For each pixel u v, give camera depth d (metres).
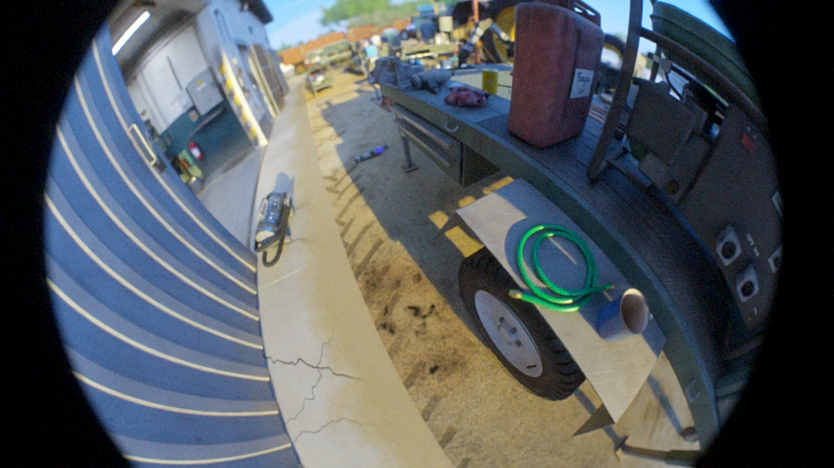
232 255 1.055
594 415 0.277
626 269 0.298
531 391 0.534
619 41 2.260
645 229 0.304
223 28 1.342
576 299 0.303
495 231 0.439
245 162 2.638
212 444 0.202
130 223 0.291
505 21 2.026
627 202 0.362
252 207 1.799
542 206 0.462
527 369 0.562
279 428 0.586
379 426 0.666
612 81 3.315
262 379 0.739
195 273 0.647
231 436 0.314
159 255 0.437
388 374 0.832
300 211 1.618
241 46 2.273
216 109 2.247
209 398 0.354
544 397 0.447
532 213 0.454
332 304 1.091
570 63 0.314
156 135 1.596
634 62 0.146
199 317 0.557
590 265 0.335
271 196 1.397
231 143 2.831
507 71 1.173
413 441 0.608
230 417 0.388
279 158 2.372
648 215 0.323
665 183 0.245
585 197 0.392
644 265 0.257
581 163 0.468
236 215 1.778
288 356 0.904
